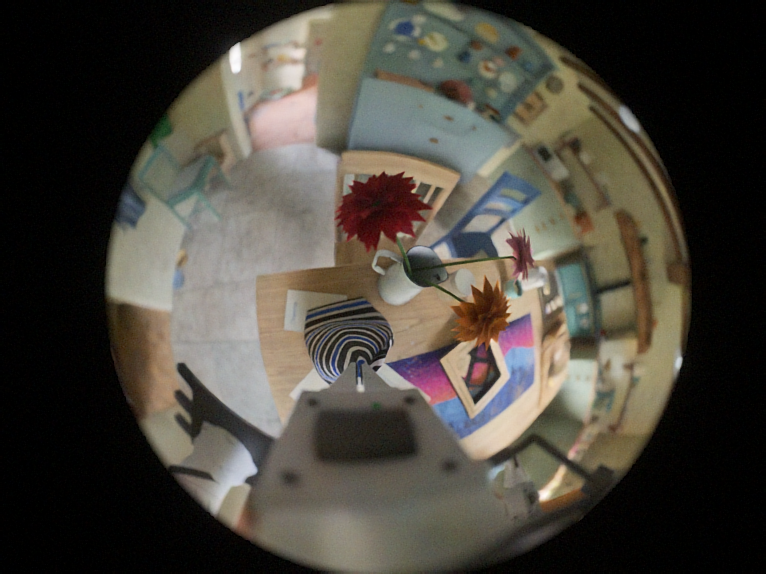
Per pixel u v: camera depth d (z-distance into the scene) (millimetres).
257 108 1082
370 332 255
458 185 1784
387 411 53
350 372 128
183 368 151
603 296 1208
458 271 373
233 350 754
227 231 863
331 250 1141
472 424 398
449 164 1449
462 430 384
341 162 353
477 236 1004
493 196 593
